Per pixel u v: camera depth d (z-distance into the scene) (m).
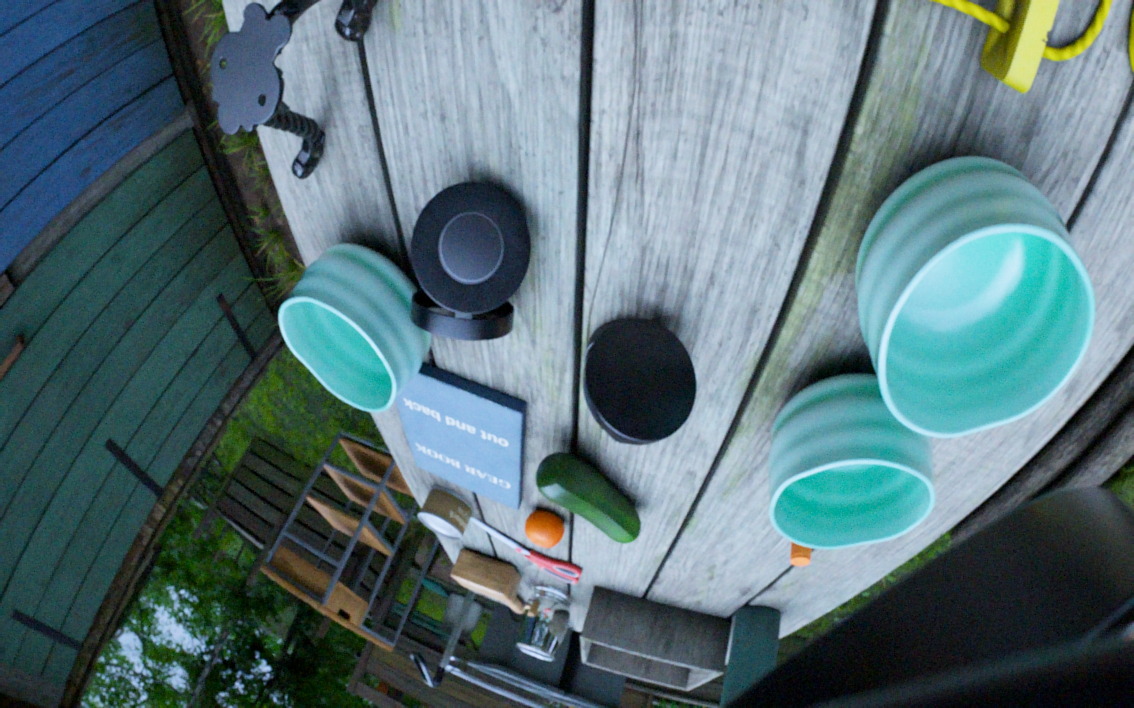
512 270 0.267
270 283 1.805
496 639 1.616
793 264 0.239
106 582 0.992
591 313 0.316
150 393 1.198
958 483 0.304
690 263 0.263
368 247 0.341
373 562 3.414
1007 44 0.106
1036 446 0.244
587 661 0.894
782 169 0.206
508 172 0.260
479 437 0.462
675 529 0.500
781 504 0.294
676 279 0.274
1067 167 0.131
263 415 3.272
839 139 0.186
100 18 0.655
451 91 0.232
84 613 0.874
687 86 0.195
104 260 0.932
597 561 0.648
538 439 0.454
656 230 0.256
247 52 0.145
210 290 1.412
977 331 0.194
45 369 0.765
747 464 0.376
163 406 1.263
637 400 0.267
